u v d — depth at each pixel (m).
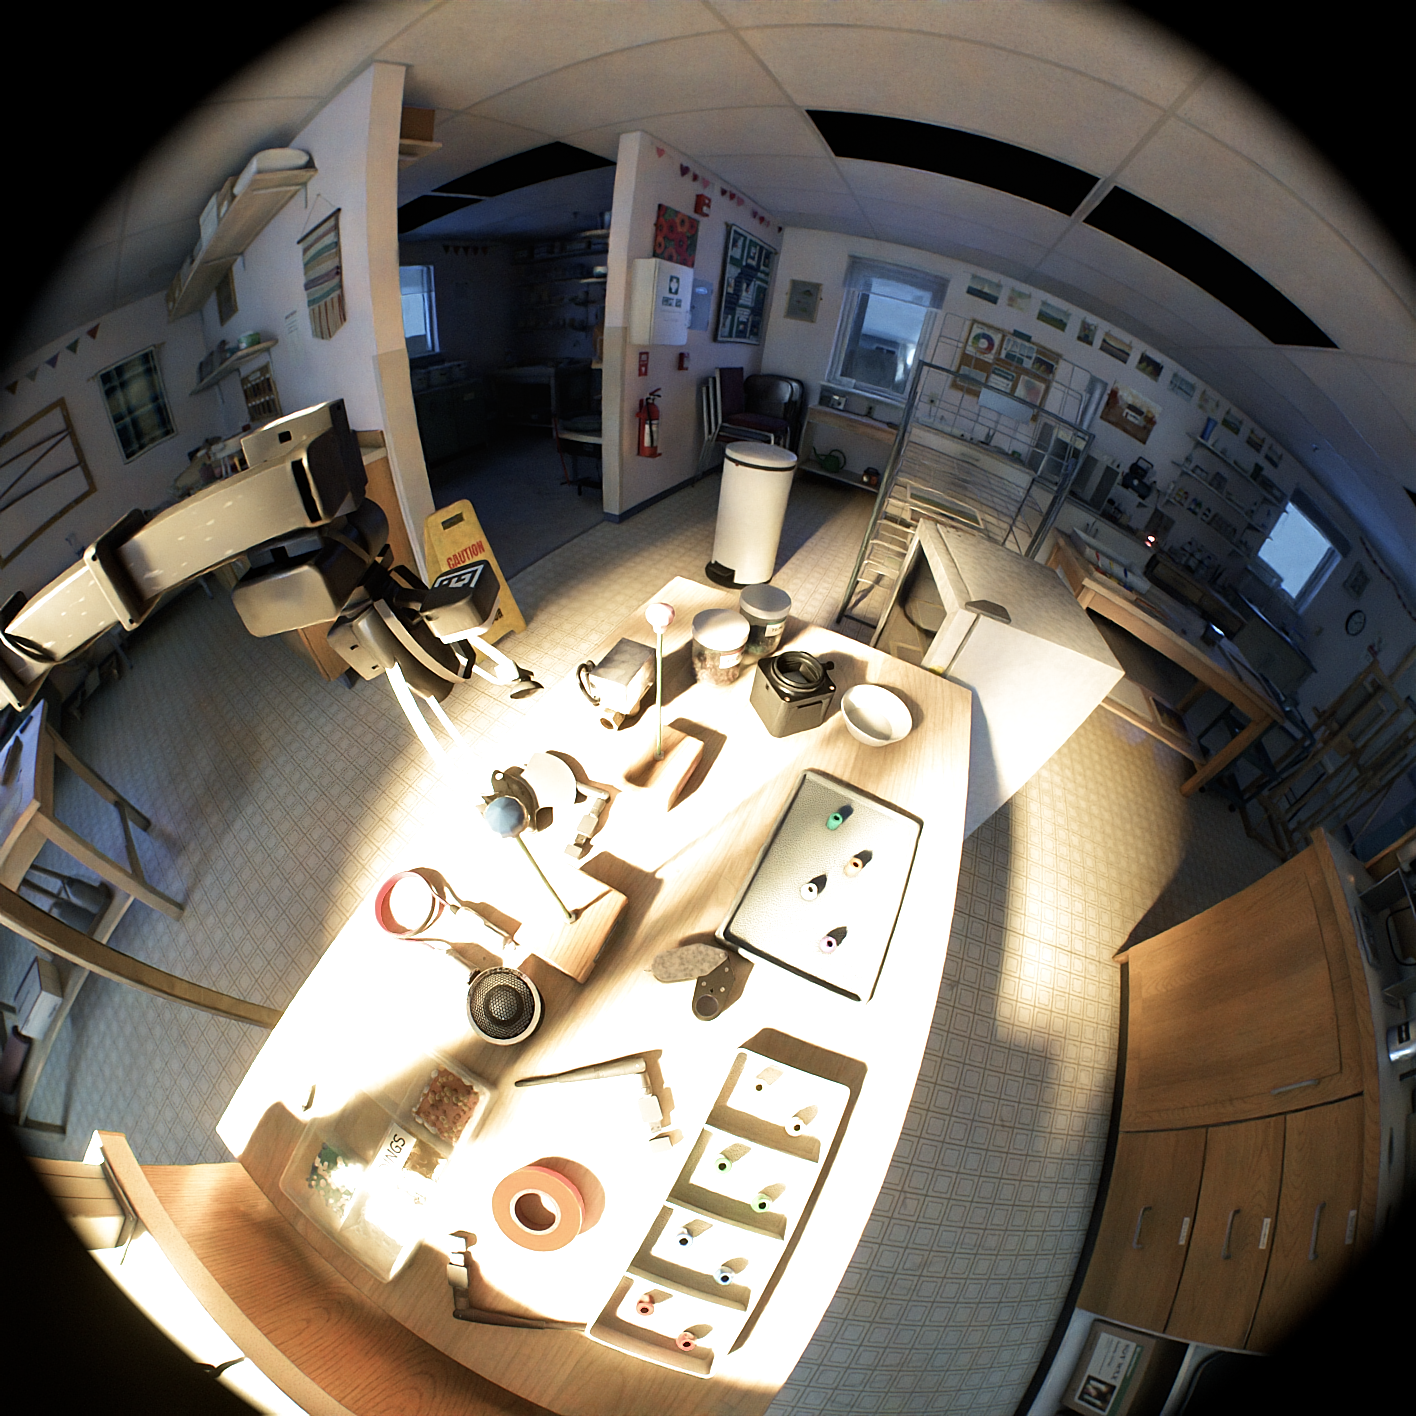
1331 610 1.799
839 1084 0.327
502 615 1.685
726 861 0.495
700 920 0.446
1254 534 2.056
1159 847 1.488
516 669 0.420
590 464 3.389
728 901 0.464
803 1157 0.290
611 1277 0.194
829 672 0.738
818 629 0.817
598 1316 0.161
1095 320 1.818
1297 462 1.408
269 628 0.162
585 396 3.956
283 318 0.777
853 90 0.467
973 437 2.583
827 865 0.502
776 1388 0.116
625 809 0.520
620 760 0.526
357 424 1.111
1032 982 1.085
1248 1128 0.309
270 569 0.147
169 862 0.777
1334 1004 0.270
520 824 0.232
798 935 0.443
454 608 0.246
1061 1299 0.372
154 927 0.619
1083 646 0.759
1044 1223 0.569
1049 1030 0.978
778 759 0.602
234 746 1.156
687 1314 0.174
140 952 0.539
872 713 0.682
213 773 1.054
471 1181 0.230
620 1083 0.326
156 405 0.840
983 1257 0.532
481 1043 0.322
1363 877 0.378
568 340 3.579
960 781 0.621
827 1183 0.278
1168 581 2.435
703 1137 0.299
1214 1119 0.412
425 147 0.442
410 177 0.803
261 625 0.158
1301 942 0.432
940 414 2.990
